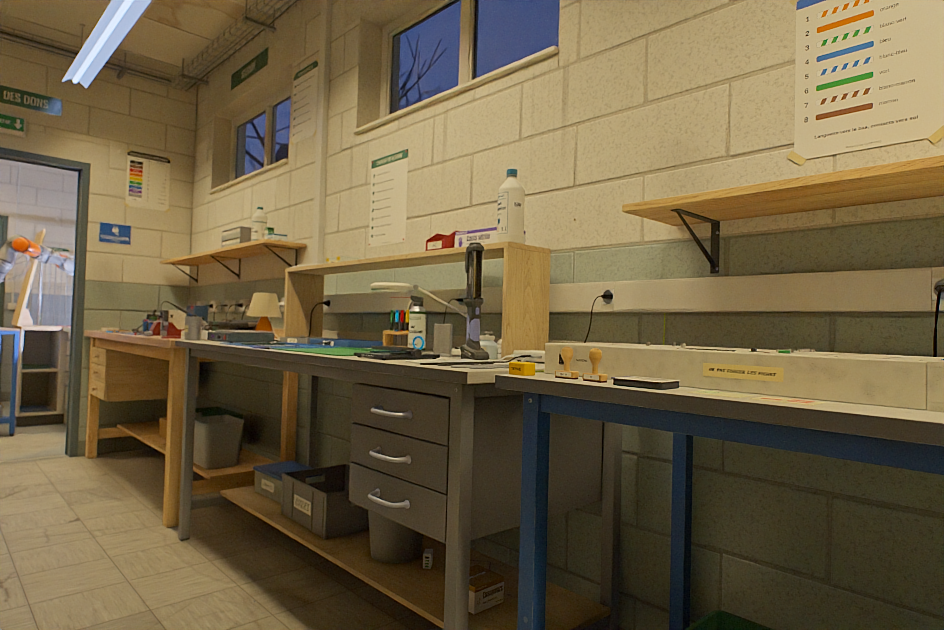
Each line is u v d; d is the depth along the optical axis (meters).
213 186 4.490
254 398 3.756
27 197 6.999
